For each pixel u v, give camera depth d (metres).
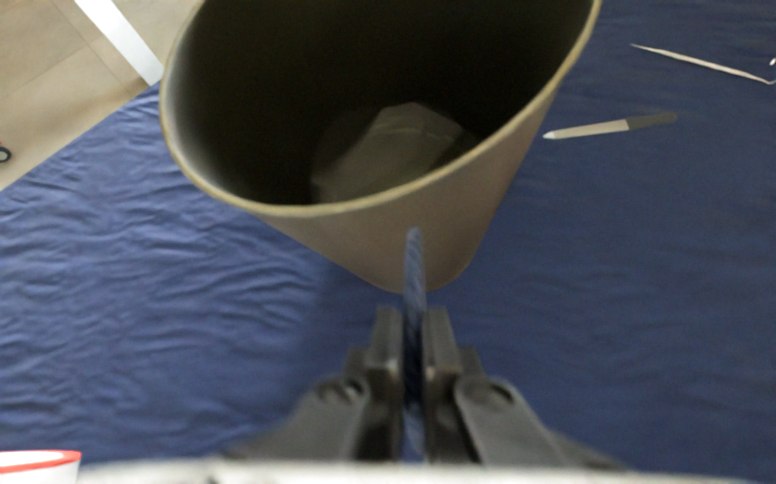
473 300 0.448
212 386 0.443
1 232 0.549
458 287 0.456
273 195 0.308
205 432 0.425
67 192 0.563
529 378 0.413
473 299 0.449
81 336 0.480
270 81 0.302
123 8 2.059
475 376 0.093
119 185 0.558
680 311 0.422
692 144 0.492
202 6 0.231
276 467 0.056
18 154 1.760
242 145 0.278
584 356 0.415
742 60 0.530
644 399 0.395
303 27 0.304
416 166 0.416
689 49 0.545
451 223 0.249
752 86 0.514
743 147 0.484
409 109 0.420
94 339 0.477
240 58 0.268
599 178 0.488
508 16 0.308
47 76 1.928
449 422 0.076
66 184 0.569
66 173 0.576
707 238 0.447
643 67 0.542
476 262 0.464
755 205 0.456
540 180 0.495
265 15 0.273
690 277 0.433
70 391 0.457
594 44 0.565
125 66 1.898
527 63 0.308
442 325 0.103
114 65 1.908
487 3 0.314
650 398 0.395
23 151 1.764
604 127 0.512
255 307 0.472
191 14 0.228
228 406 0.433
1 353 0.483
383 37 0.352
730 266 0.433
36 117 1.833
